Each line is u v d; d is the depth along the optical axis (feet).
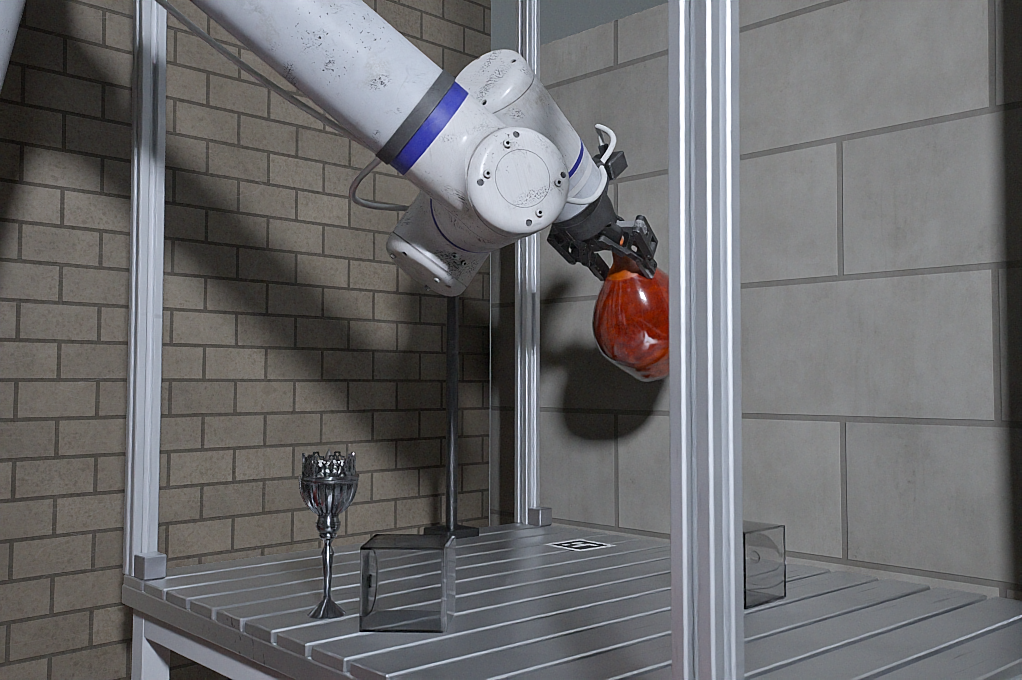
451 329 4.744
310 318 5.056
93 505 4.258
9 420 4.034
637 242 3.917
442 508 5.642
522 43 5.283
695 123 1.816
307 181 5.070
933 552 4.022
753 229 4.668
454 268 3.330
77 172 4.255
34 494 4.093
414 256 3.308
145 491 3.800
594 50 5.426
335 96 2.818
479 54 5.963
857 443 4.265
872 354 4.231
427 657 2.645
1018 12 3.867
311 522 5.023
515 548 4.397
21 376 4.071
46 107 4.176
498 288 5.911
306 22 2.729
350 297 5.236
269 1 2.707
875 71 4.268
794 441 4.478
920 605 3.301
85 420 4.245
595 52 5.420
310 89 2.839
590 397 5.359
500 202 2.854
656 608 3.224
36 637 4.084
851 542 4.271
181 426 4.547
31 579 4.076
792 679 2.466
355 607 3.228
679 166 1.841
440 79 2.860
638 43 5.206
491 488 5.895
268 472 4.857
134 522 3.747
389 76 2.793
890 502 4.154
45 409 4.132
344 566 3.944
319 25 2.736
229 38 4.785
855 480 4.266
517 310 5.211
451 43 5.805
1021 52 3.853
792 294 4.510
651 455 5.051
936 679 2.481
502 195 2.857
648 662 2.604
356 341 5.254
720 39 1.856
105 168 4.340
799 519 4.448
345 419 5.189
